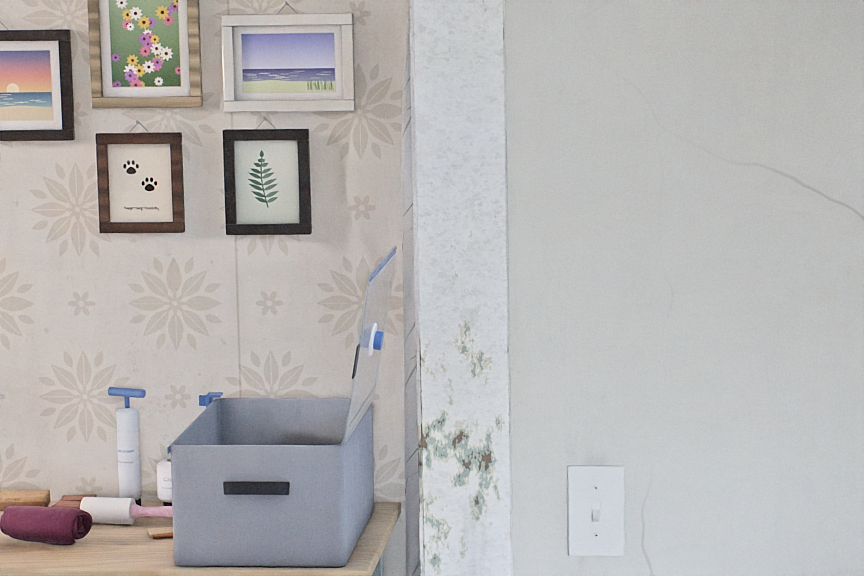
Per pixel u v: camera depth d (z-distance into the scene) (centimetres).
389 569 478.8
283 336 473.8
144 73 467.7
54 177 473.5
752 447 283.3
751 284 280.4
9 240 476.3
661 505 285.4
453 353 283.3
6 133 471.2
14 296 478.0
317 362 473.9
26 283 477.3
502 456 284.6
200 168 470.3
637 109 278.6
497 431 284.2
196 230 472.3
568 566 287.7
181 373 477.0
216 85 467.5
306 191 467.0
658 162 279.3
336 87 464.4
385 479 476.1
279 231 468.8
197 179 470.7
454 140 279.5
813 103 276.5
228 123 468.4
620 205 280.5
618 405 284.1
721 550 285.5
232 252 472.2
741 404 282.6
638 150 279.3
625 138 279.2
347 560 428.2
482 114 278.7
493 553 286.5
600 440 285.0
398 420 474.0
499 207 280.1
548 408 285.0
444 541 286.9
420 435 287.0
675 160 279.0
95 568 428.6
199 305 474.5
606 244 281.3
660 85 277.9
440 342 283.3
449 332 283.0
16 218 475.5
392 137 465.6
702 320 281.6
